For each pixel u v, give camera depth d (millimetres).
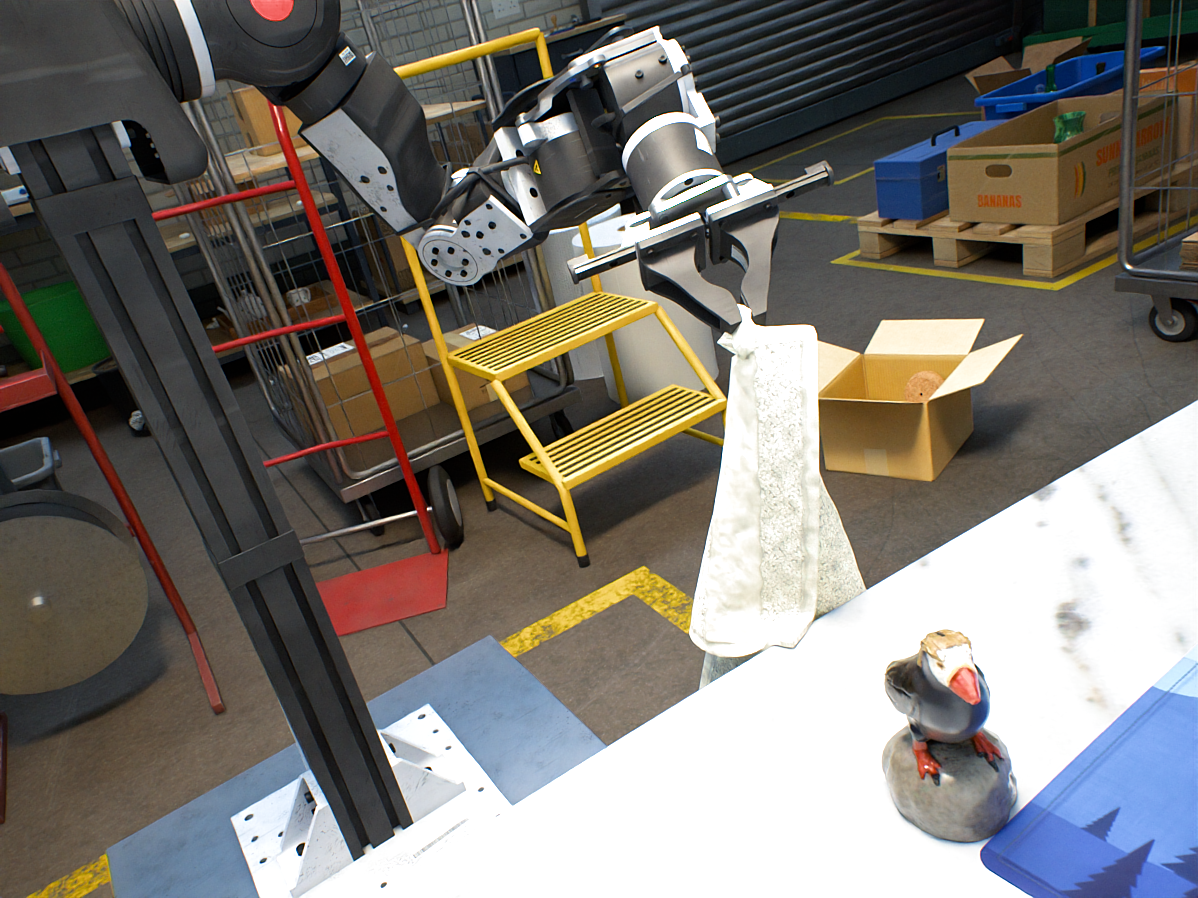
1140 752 506
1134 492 703
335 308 4420
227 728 1997
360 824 913
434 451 2577
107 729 2106
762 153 6053
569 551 2289
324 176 4972
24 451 3109
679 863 507
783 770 546
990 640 601
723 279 3935
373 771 904
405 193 783
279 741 1915
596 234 2920
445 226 799
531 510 2525
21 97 609
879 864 481
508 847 544
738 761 559
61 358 4154
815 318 3279
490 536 2452
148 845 1018
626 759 581
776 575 646
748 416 600
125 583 2028
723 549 652
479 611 2150
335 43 708
